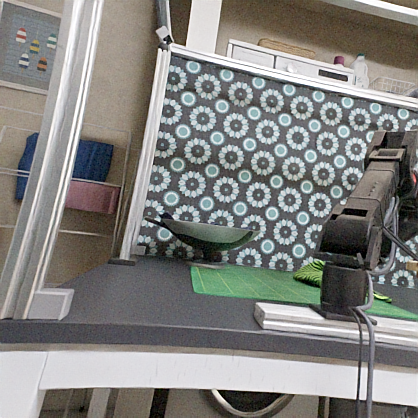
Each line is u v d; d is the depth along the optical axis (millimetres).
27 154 2007
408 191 906
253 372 466
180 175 1349
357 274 510
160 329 439
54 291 428
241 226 1378
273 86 1462
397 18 1054
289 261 1404
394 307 846
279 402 1543
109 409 2011
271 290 805
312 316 493
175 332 442
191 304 569
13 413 413
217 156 1385
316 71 1777
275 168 1430
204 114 1391
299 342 472
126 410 1318
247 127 1422
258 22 2438
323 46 2526
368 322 456
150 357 443
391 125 1557
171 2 2324
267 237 1395
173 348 449
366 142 1525
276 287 865
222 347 451
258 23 2437
